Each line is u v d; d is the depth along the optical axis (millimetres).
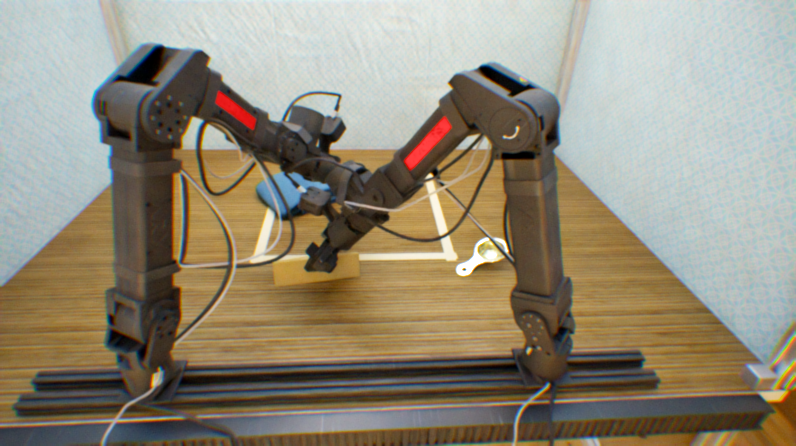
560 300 560
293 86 1283
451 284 838
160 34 1186
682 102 860
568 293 583
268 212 1048
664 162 912
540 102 486
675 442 1384
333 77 1278
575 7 1215
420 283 838
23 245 853
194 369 631
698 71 819
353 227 750
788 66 648
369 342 708
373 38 1229
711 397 640
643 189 980
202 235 957
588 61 1206
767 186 684
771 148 676
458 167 1301
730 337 740
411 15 1204
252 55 1231
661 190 922
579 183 1231
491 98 479
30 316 736
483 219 1048
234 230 977
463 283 842
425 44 1247
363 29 1215
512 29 1242
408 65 1274
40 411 580
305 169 793
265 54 1231
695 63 826
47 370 620
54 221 941
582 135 1243
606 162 1125
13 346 681
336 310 769
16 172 838
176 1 1147
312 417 595
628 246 967
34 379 607
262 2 1162
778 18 663
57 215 950
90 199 1069
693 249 836
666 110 905
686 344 723
